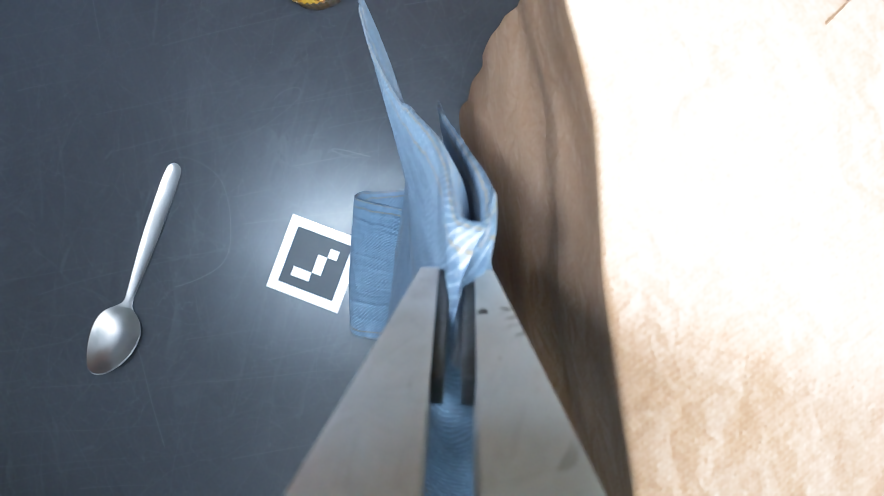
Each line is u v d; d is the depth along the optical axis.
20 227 0.520
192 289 0.518
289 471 0.512
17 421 0.513
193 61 0.526
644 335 0.161
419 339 0.096
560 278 0.212
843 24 0.168
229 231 0.520
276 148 0.523
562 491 0.067
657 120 0.164
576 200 0.195
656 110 0.164
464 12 0.528
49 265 0.519
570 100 0.189
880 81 0.166
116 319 0.516
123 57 0.527
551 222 0.242
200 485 0.511
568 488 0.068
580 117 0.181
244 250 0.519
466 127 0.450
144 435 0.513
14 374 0.514
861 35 0.168
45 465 0.511
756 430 0.161
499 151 0.305
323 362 0.516
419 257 0.285
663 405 0.160
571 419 0.251
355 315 0.498
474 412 0.090
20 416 0.513
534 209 0.263
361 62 0.526
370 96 0.525
